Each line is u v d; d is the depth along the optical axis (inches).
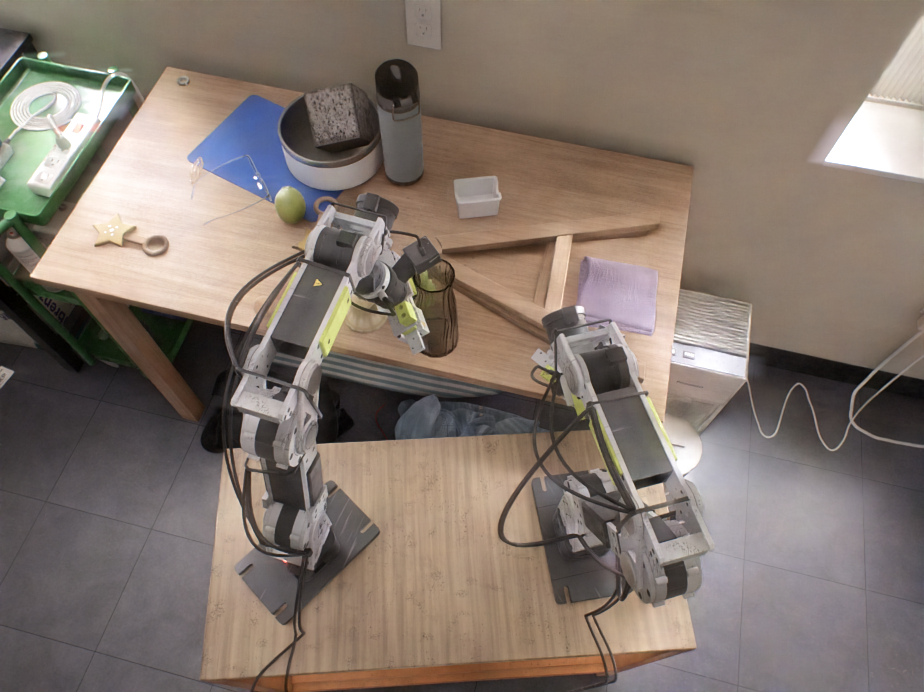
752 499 74.19
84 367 80.74
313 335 32.38
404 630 43.13
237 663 42.15
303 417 32.21
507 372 48.43
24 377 80.05
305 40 57.28
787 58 48.39
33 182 54.06
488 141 58.75
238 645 42.63
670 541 29.33
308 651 42.51
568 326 37.47
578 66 53.02
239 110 59.98
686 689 65.47
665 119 55.27
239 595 44.01
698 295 68.79
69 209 58.67
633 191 56.32
